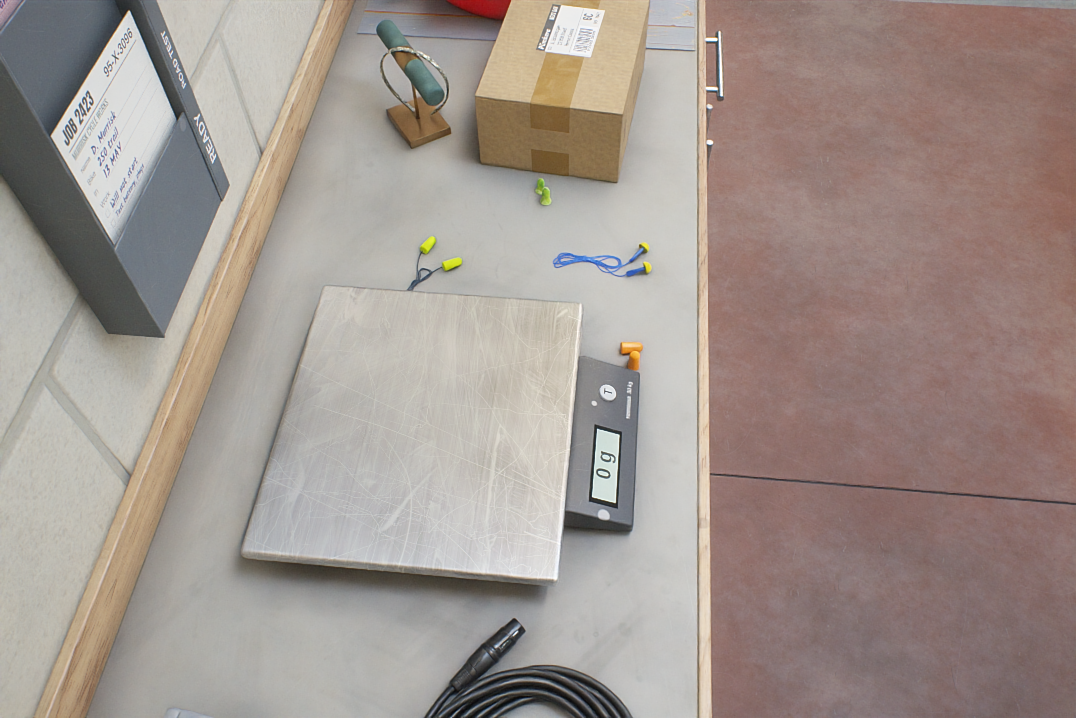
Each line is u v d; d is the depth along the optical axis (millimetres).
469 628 819
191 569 854
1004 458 1932
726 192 2407
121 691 790
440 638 814
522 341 952
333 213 1125
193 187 824
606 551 861
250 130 1082
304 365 937
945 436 1965
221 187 879
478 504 842
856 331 2133
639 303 1037
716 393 2036
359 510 840
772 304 2183
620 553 860
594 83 1095
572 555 859
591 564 853
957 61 2720
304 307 1038
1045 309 2166
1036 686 1656
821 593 1763
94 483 794
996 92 2635
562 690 770
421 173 1165
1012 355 2089
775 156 2486
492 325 965
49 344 717
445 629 819
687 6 1368
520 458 870
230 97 1014
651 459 918
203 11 932
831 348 2105
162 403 892
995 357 2086
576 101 1076
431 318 971
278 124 1133
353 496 849
